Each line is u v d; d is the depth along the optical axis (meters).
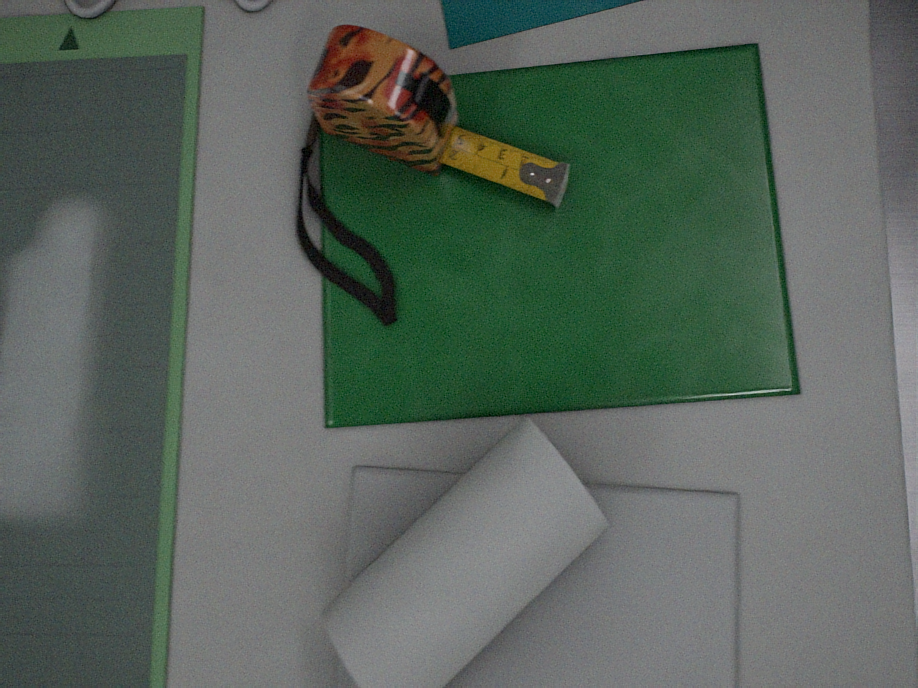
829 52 0.399
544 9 0.415
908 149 0.489
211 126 0.422
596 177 0.397
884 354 0.372
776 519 0.365
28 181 0.424
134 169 0.420
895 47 0.500
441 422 0.385
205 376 0.400
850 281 0.379
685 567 0.364
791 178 0.390
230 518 0.387
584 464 0.376
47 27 0.439
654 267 0.387
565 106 0.405
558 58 0.411
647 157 0.397
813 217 0.386
